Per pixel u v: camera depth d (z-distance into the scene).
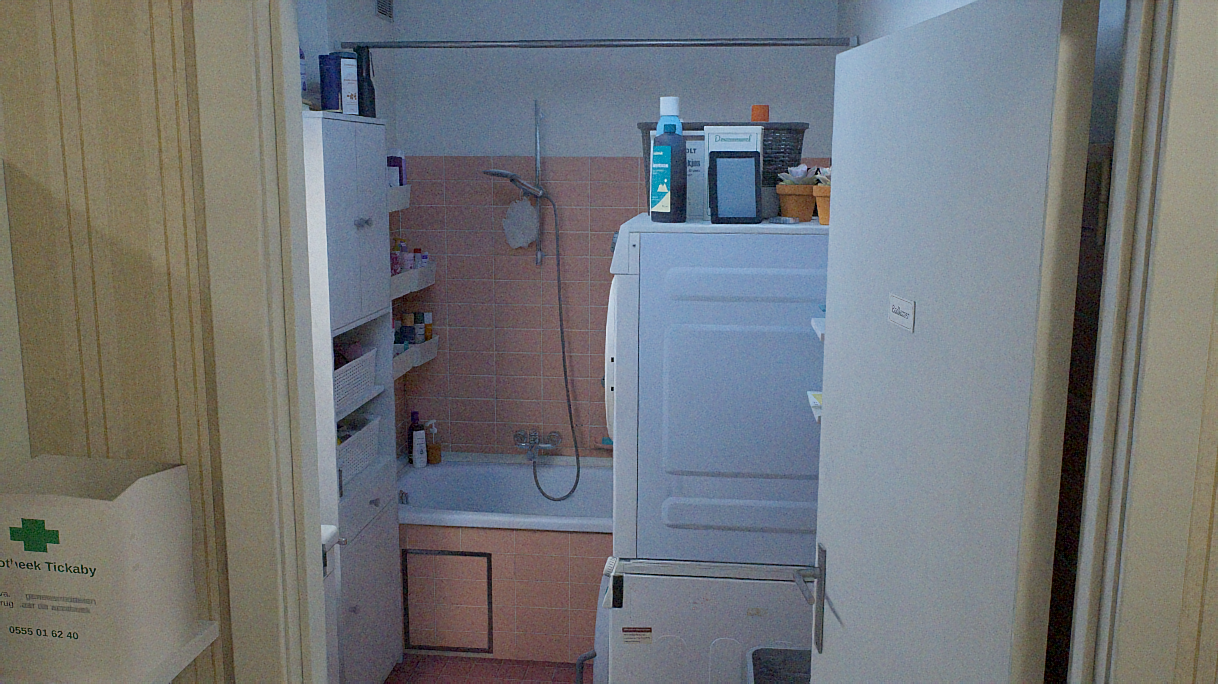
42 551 0.965
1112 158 1.140
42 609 0.976
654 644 2.570
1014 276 1.145
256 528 1.088
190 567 1.073
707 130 2.529
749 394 2.435
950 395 1.332
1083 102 1.052
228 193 1.028
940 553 1.369
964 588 1.289
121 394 1.091
